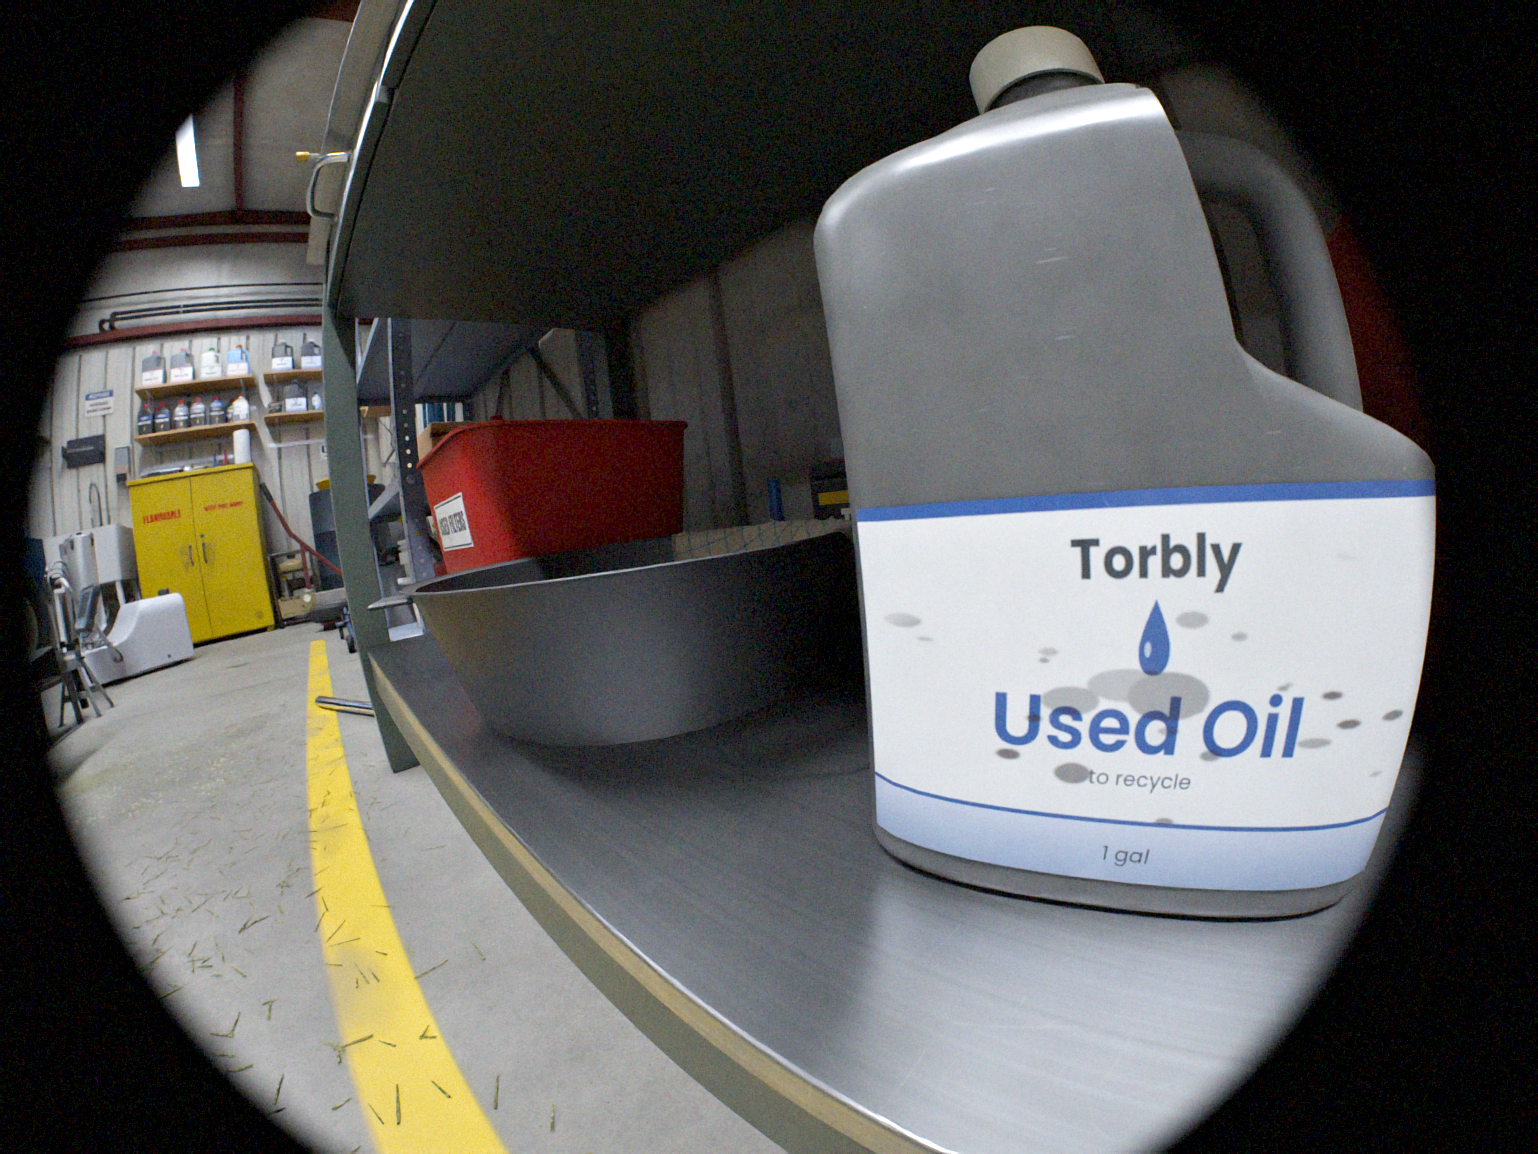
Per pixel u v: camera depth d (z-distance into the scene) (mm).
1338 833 66
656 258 652
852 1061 84
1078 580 101
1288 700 74
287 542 2969
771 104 359
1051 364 96
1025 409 102
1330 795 67
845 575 438
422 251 494
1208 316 73
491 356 1308
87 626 1074
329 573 2847
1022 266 95
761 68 311
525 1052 237
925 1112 67
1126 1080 59
